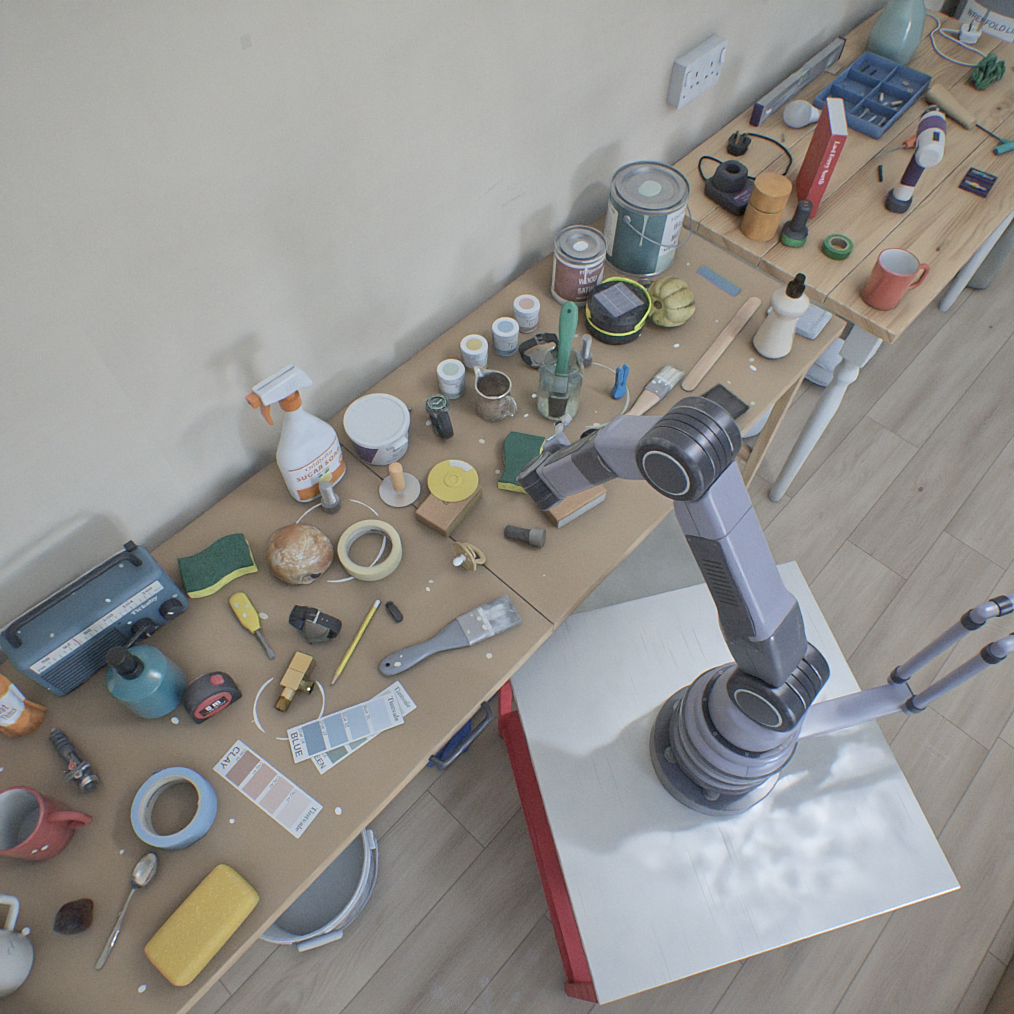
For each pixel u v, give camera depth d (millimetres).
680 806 1208
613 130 1568
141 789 1027
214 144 930
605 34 1363
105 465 1101
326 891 1685
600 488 1296
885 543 2165
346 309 1286
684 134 1804
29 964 945
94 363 987
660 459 744
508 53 1211
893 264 1561
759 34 1786
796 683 911
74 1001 936
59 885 999
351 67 1010
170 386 1103
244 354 1174
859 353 1682
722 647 1344
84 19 749
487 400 1350
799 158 1822
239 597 1197
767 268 1652
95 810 1047
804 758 1250
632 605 1381
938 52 2060
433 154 1221
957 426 2382
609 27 1360
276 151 1001
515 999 1595
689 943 1113
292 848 1028
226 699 1096
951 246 1676
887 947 1658
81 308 928
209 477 1282
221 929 941
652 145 1723
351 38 984
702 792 1176
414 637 1183
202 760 1083
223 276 1057
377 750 1096
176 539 1260
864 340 1653
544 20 1227
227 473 1310
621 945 1110
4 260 828
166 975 917
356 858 1720
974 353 2537
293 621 1162
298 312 1207
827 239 1651
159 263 971
